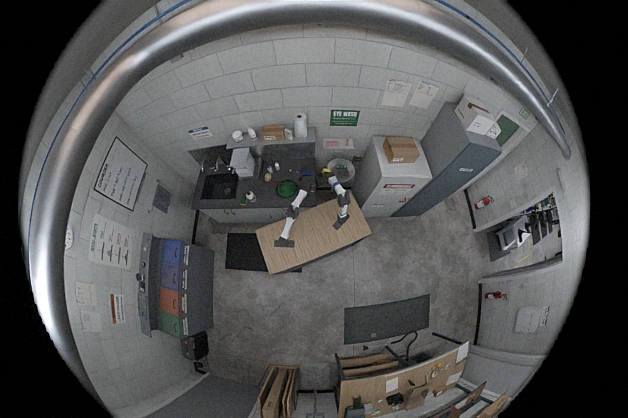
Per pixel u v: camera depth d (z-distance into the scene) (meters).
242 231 2.738
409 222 2.643
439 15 0.191
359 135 1.711
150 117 1.222
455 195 2.756
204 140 1.702
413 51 0.777
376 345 1.967
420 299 2.177
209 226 2.792
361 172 2.207
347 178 1.934
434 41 0.288
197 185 2.050
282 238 1.603
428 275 2.304
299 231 1.766
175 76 0.915
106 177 0.999
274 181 1.845
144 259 1.445
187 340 1.713
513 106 0.741
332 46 0.863
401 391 1.028
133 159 1.376
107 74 0.189
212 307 2.285
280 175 2.023
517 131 1.098
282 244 1.649
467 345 1.091
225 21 0.273
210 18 0.250
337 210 1.823
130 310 1.083
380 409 0.947
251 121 1.525
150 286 1.519
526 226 1.689
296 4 0.252
